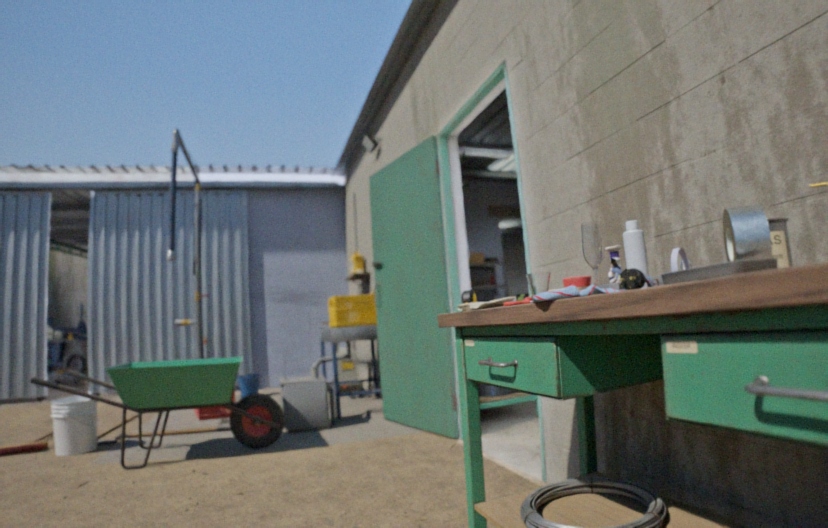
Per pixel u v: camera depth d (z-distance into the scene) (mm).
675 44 1237
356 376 5257
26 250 5167
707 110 1157
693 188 1223
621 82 1473
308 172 6765
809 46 891
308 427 3351
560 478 1863
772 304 470
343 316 4424
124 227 5640
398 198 3505
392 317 3564
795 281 444
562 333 944
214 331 5905
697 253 1220
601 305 765
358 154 5792
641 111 1396
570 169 1779
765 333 518
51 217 8079
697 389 616
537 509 1280
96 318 5387
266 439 2883
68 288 11782
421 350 3223
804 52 901
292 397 3344
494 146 5976
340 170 6613
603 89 1562
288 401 3330
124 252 5602
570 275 1806
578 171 1731
